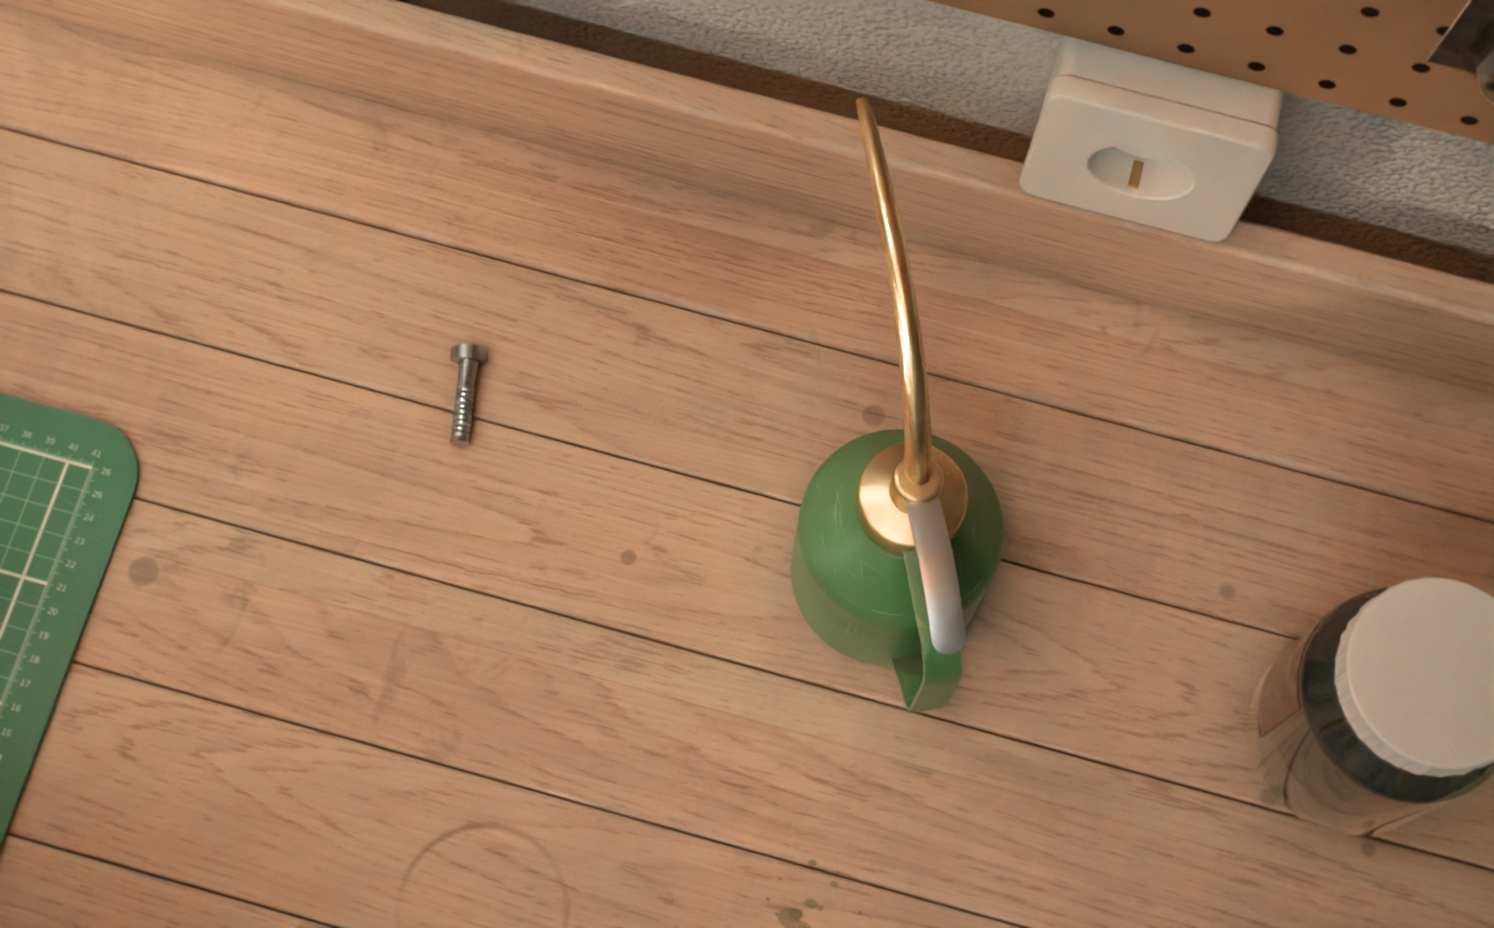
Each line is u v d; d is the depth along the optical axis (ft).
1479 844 2.817
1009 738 2.857
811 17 2.857
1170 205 2.746
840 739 2.837
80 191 3.051
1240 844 2.809
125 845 2.769
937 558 2.471
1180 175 2.730
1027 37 2.758
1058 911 2.775
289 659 2.850
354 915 2.750
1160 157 2.751
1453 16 2.330
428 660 2.855
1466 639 2.496
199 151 3.076
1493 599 2.512
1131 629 2.895
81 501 2.898
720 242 3.054
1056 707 2.859
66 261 3.018
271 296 3.010
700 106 2.865
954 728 2.846
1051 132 2.652
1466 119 2.512
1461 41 2.135
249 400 2.961
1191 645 2.890
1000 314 3.031
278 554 2.894
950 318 3.027
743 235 3.058
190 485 2.921
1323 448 2.982
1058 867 2.793
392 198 3.061
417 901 2.757
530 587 2.890
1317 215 2.988
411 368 2.982
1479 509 2.961
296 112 3.099
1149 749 2.844
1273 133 2.562
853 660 2.871
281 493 2.921
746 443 2.962
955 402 2.989
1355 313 2.889
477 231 3.049
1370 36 2.407
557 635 2.870
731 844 2.795
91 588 2.862
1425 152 2.759
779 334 3.024
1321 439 2.986
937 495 2.504
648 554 2.909
